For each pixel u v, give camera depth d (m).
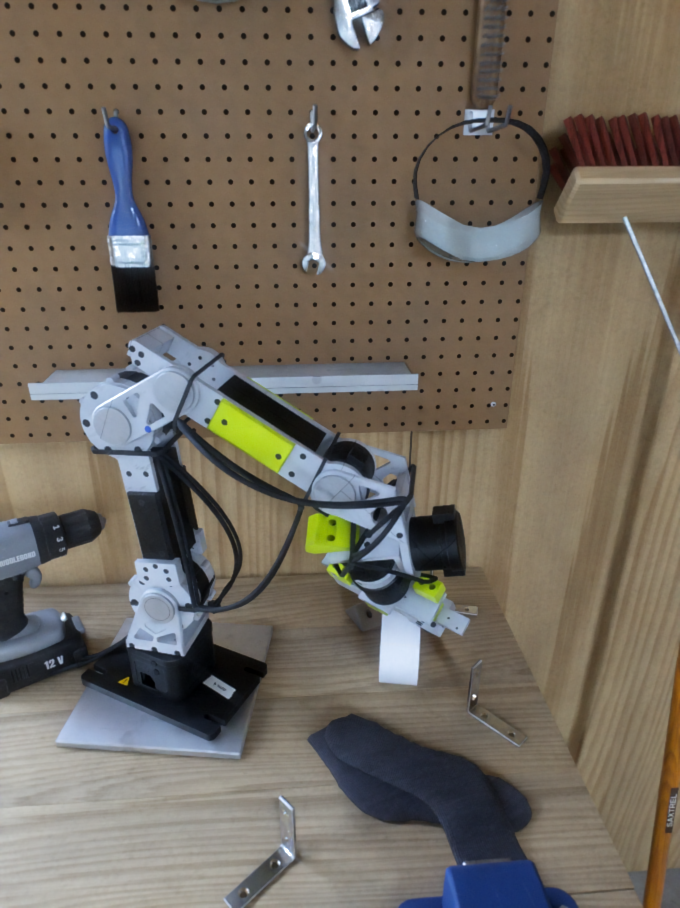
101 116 0.740
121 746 0.736
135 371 0.668
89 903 0.590
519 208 0.819
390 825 0.659
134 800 0.685
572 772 0.715
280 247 0.817
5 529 0.768
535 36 0.739
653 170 0.727
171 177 0.773
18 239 0.789
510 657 0.879
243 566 1.048
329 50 0.730
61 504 0.975
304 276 0.835
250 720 0.781
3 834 0.650
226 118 0.751
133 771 0.717
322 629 0.931
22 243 0.792
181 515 0.674
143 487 0.675
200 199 0.786
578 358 0.938
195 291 0.832
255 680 0.813
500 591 1.111
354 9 0.697
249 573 1.055
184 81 0.732
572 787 0.698
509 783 0.703
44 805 0.679
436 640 0.910
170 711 0.768
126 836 0.648
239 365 0.879
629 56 0.777
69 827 0.657
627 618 1.160
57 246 0.796
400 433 0.968
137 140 0.753
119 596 1.001
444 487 1.014
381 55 0.736
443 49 0.738
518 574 1.098
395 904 0.589
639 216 0.773
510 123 0.736
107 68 0.721
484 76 0.735
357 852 0.633
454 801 0.666
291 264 0.827
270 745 0.748
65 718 0.784
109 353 0.858
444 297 0.861
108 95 0.732
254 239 0.810
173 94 0.736
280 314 0.853
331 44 0.727
